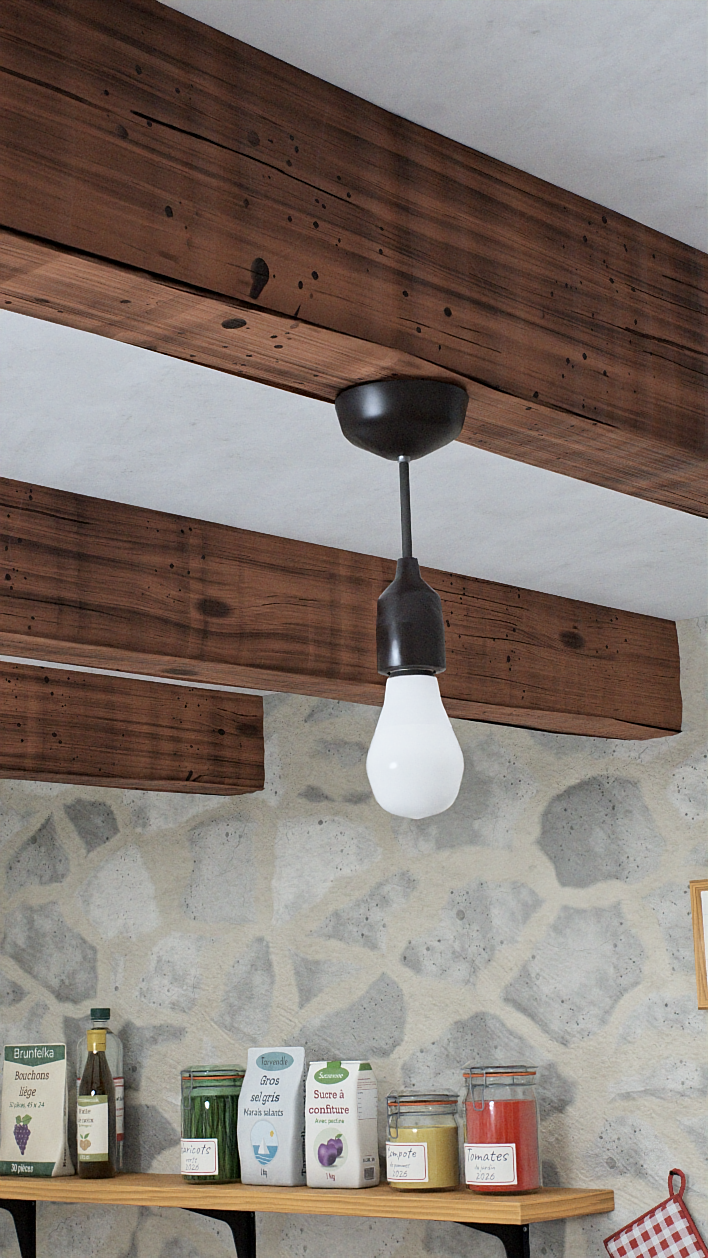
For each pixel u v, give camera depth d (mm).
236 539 2222
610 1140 2815
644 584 2594
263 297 1118
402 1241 3039
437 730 1201
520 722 2660
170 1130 3395
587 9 1109
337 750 3242
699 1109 2727
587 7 1106
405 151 1222
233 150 1109
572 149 1287
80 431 1856
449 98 1210
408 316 1204
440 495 2123
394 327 1193
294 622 2269
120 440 1888
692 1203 2717
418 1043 3062
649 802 2836
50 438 1875
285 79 1151
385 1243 3060
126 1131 3466
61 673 3058
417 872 3102
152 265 1057
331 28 1120
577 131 1261
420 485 2081
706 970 2731
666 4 1106
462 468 2022
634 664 2749
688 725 2808
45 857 3691
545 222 1322
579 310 1337
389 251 1197
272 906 3298
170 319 1109
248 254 1107
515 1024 2946
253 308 1107
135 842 3535
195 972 3399
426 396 1222
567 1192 2775
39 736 3006
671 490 1504
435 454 1969
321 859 3238
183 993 3412
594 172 1323
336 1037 3173
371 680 2356
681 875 2788
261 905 3314
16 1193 3319
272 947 3287
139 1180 3256
